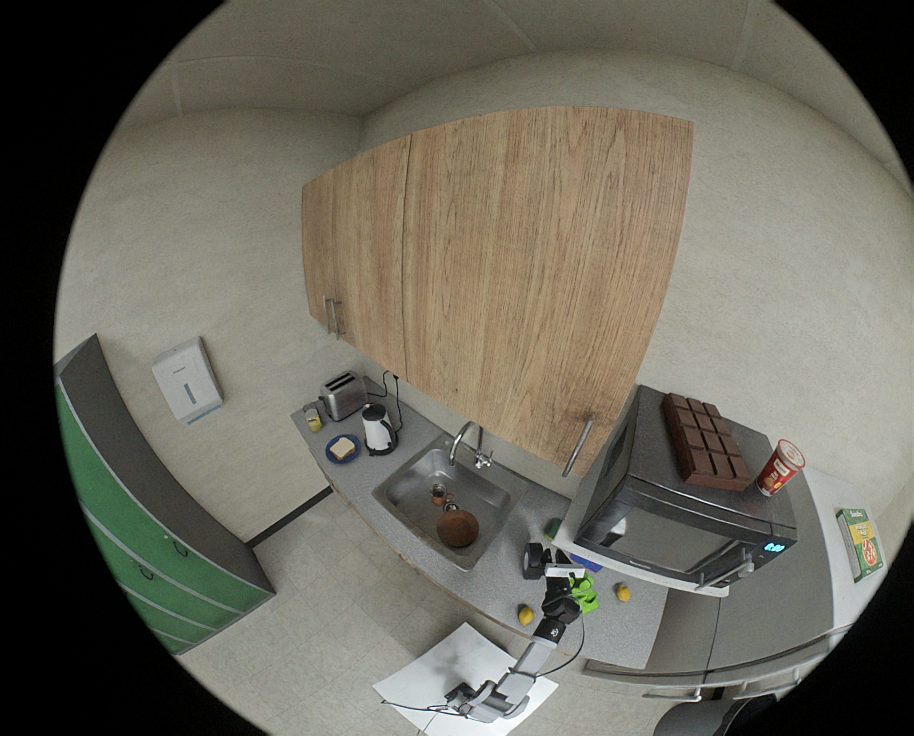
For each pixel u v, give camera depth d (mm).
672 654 293
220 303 657
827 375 290
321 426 1121
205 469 628
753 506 259
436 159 412
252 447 934
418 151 425
